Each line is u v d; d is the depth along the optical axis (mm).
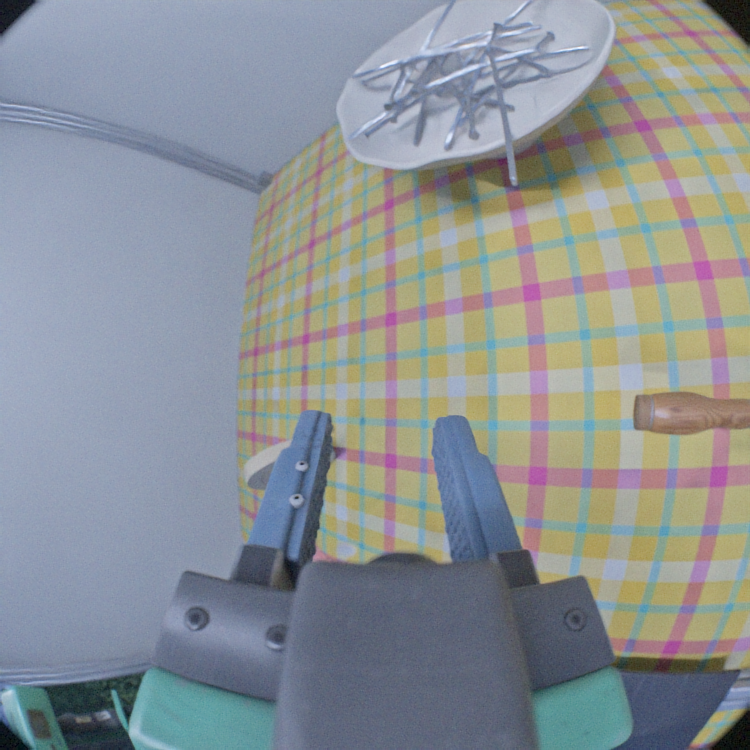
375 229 384
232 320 613
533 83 164
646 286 180
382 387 357
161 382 495
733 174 104
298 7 222
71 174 324
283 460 82
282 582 53
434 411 310
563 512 215
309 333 458
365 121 277
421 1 215
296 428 97
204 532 525
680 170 143
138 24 168
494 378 270
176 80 306
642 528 166
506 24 150
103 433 404
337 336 415
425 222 331
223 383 592
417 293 334
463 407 289
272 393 516
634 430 184
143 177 442
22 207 261
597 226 206
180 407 520
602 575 180
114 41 176
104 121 328
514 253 261
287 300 508
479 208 286
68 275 355
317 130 496
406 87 258
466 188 296
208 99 371
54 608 257
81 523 346
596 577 183
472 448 90
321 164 491
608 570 178
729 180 109
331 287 433
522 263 256
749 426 107
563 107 122
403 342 342
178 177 501
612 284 200
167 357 505
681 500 148
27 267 291
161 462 481
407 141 251
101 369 409
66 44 128
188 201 525
